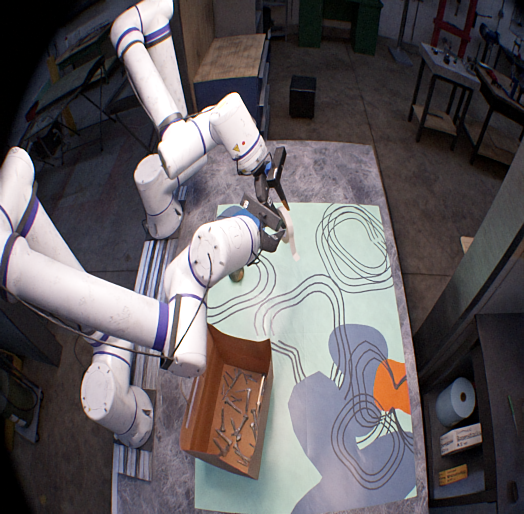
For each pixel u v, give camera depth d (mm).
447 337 1256
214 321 1218
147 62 721
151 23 771
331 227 1436
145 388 1043
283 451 1022
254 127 750
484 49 3574
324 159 1642
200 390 878
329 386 1127
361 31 3618
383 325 1237
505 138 3039
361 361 1171
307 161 1628
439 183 2730
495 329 1067
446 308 1231
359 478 985
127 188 2572
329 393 1116
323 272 1331
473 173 2882
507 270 867
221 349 1043
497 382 970
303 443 1037
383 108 3230
